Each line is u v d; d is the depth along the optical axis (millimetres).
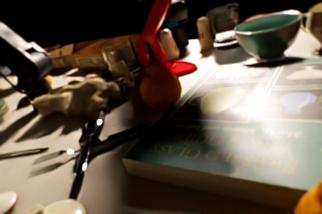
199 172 258
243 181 233
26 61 604
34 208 263
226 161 258
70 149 437
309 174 215
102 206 295
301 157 234
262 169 235
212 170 253
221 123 320
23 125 609
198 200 262
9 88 922
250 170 238
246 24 539
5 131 609
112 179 333
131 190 304
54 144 472
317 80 341
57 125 547
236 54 603
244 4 4637
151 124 430
